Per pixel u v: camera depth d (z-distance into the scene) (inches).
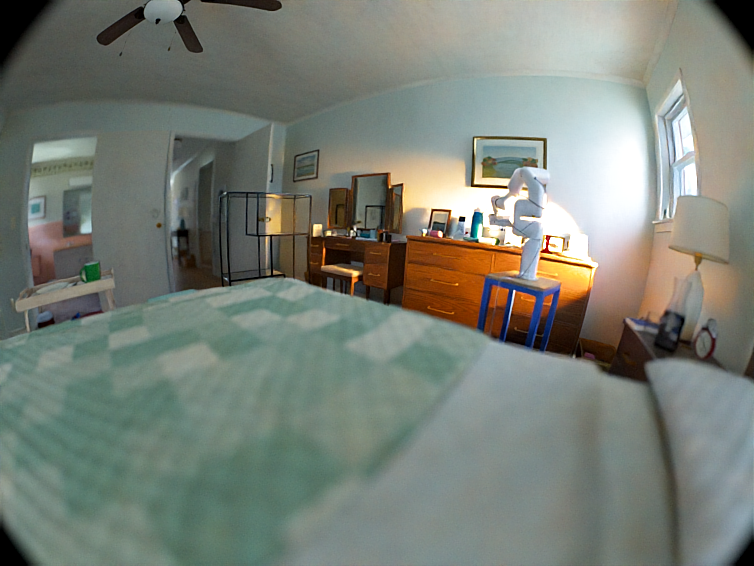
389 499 10.18
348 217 110.81
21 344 10.31
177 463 9.12
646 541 4.11
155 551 4.19
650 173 45.24
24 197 29.25
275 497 8.99
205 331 24.69
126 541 3.77
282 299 37.71
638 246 53.11
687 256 30.18
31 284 40.37
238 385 16.81
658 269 45.20
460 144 79.98
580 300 53.92
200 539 5.77
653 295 46.98
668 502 5.41
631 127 44.63
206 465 9.65
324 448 12.46
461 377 20.90
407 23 46.20
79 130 42.74
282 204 142.74
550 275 57.69
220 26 37.77
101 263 68.51
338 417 15.02
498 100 67.87
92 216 60.83
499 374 21.71
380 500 10.11
